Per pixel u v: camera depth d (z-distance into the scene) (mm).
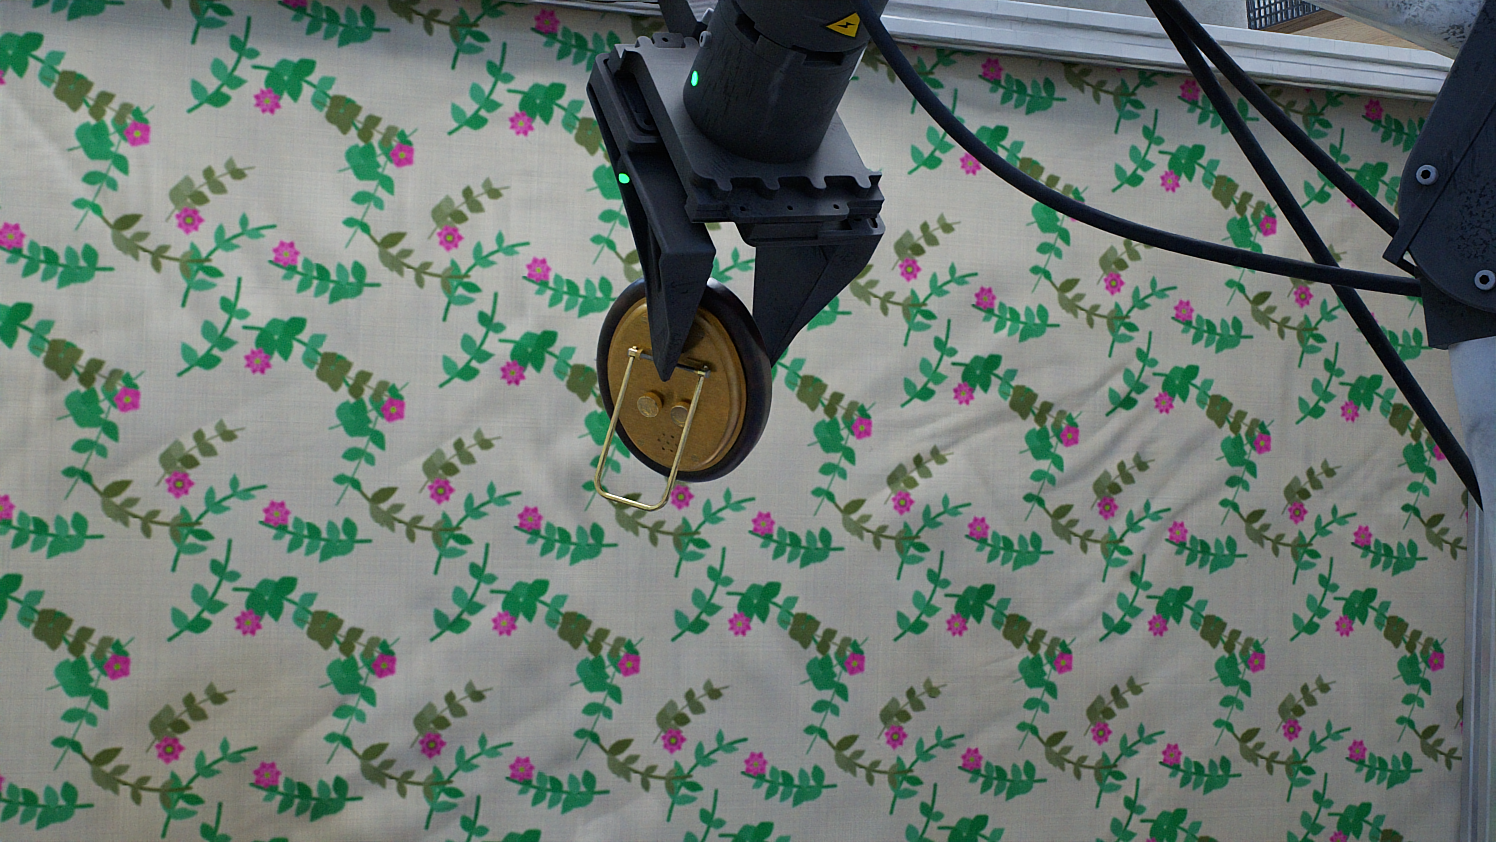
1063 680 1367
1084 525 1373
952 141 1342
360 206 1209
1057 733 1365
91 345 1156
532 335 1244
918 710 1330
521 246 1242
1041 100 1365
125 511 1162
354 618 1206
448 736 1224
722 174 762
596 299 1258
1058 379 1368
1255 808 1418
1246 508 1417
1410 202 569
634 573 1265
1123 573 1383
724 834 1284
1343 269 653
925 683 1332
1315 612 1436
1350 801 1445
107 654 1158
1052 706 1364
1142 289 1390
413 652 1217
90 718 1154
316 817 1197
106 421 1159
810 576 1305
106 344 1159
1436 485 1472
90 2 1157
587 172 1257
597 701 1256
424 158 1222
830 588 1310
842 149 794
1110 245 1382
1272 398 1425
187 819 1172
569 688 1250
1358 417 1450
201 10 1178
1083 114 1376
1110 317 1382
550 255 1248
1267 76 1396
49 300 1149
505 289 1238
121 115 1163
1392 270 1461
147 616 1165
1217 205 1411
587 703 1254
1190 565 1401
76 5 1155
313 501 1198
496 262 1237
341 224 1205
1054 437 1366
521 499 1241
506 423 1238
